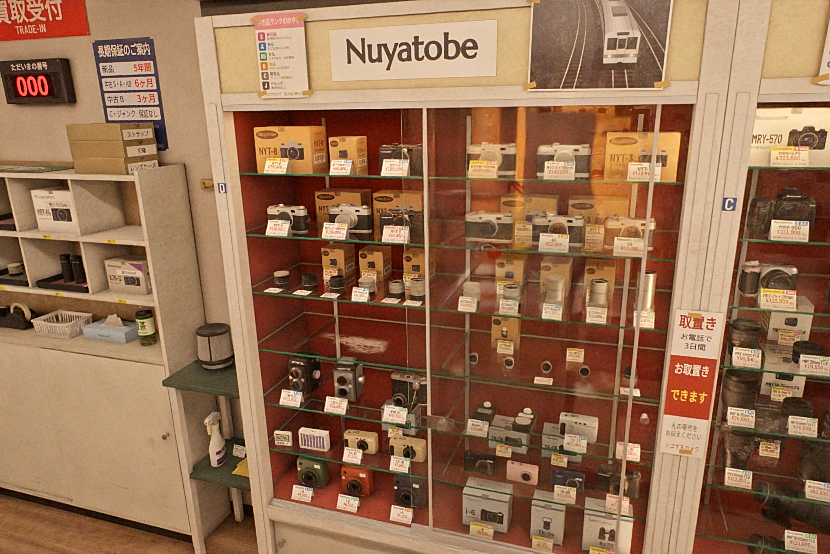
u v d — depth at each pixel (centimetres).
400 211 171.5
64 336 252.3
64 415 257.9
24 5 232.6
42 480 279.1
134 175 208.1
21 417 270.5
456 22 139.8
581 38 131.3
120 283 234.4
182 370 229.3
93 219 231.1
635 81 130.3
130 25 220.4
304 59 153.4
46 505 284.5
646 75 129.3
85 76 233.5
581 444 168.1
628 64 129.8
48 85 234.8
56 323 266.4
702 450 149.5
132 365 235.6
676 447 151.4
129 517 264.4
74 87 236.8
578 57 132.6
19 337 255.1
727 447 159.2
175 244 228.2
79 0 223.8
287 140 174.3
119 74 228.1
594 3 128.5
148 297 228.7
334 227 174.3
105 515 272.1
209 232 236.0
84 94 236.2
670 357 145.3
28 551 255.2
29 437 272.8
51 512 279.7
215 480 229.9
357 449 196.0
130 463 253.0
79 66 233.1
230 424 257.3
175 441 240.2
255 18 154.5
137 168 217.4
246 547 255.2
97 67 230.4
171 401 224.4
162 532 262.5
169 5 212.8
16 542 260.6
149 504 256.8
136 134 216.7
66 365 248.1
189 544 257.5
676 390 147.2
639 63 129.1
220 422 264.0
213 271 241.0
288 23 152.0
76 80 235.5
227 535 262.5
